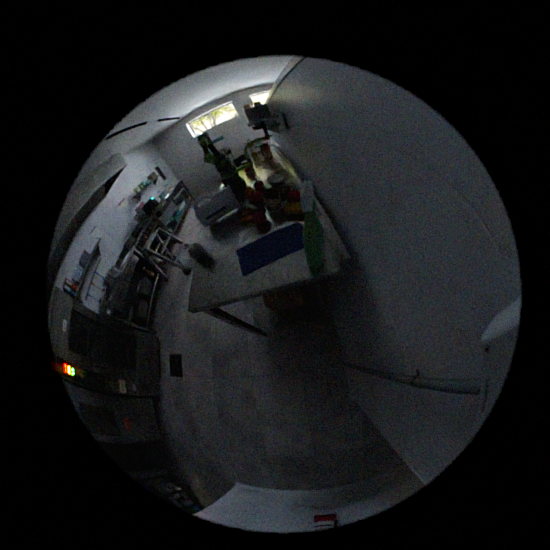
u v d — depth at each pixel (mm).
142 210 1654
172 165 2676
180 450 881
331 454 732
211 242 707
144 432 653
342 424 859
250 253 588
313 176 602
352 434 787
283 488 567
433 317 155
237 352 1336
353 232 424
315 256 438
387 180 167
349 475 533
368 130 117
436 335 146
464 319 84
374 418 433
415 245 170
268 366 1221
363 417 836
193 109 1028
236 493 425
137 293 1727
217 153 630
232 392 1182
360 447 694
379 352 409
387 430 284
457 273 93
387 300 319
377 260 326
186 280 1943
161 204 2009
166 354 1530
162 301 1947
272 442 900
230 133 2417
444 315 127
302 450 813
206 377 1294
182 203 2922
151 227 1820
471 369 54
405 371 246
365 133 130
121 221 1471
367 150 163
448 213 78
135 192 1658
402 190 145
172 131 1508
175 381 1344
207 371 1320
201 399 1199
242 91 1001
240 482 640
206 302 553
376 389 439
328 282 564
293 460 770
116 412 448
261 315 1211
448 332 117
